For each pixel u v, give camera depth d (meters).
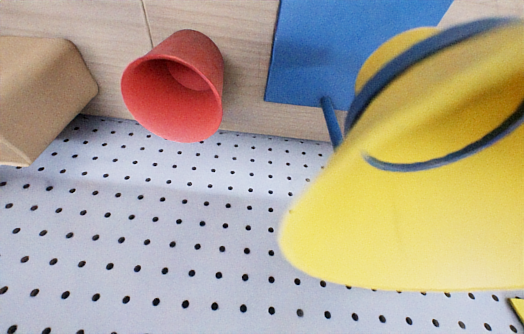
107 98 0.288
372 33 0.206
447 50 0.073
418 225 0.129
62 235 0.208
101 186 0.246
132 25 0.219
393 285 0.128
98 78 0.266
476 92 0.111
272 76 0.244
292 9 0.195
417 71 0.067
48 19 0.218
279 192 0.265
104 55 0.244
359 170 0.125
